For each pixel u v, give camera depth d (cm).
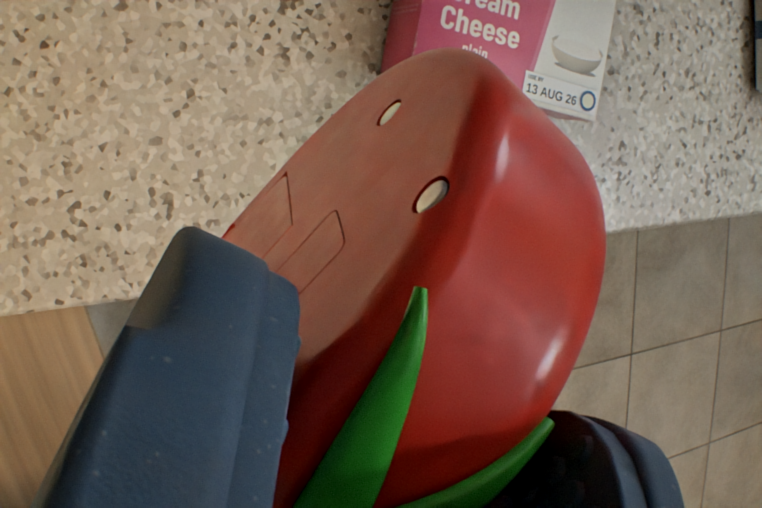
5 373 46.3
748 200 45.8
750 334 191.0
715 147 43.6
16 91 26.9
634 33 39.4
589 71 34.8
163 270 6.1
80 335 48.2
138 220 29.9
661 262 170.9
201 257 5.9
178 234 6.4
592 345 165.6
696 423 187.3
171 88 29.6
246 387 5.2
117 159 29.1
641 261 167.9
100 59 28.1
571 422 7.9
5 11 26.2
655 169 41.7
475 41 31.9
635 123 40.5
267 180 32.0
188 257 5.9
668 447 184.0
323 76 32.3
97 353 48.9
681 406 183.3
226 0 29.9
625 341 170.0
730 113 43.8
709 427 190.2
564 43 33.9
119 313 119.5
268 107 31.5
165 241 30.5
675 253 172.5
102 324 118.6
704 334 182.3
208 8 29.6
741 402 194.6
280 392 5.4
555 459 7.7
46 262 28.5
